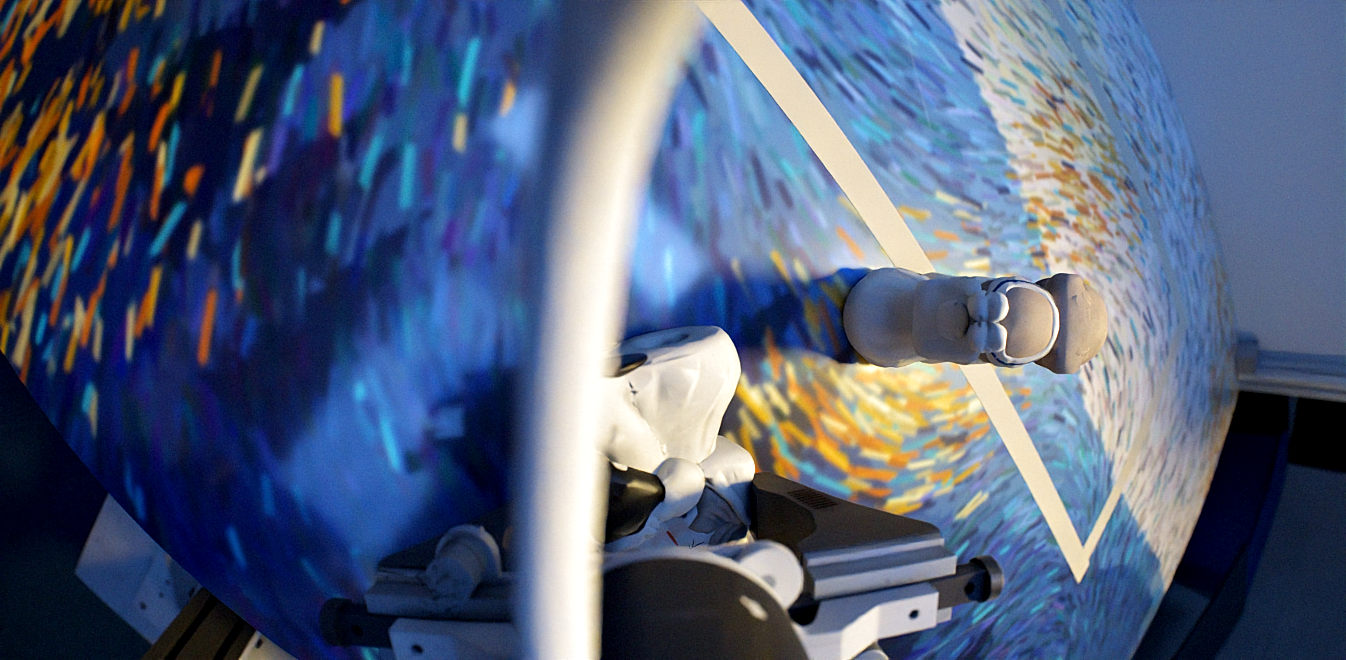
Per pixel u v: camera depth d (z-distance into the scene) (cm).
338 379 16.7
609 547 17.4
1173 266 45.4
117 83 11.3
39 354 10.4
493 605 11.0
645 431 17.3
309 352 16.2
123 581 30.2
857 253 26.1
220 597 14.3
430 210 17.9
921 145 27.8
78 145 10.8
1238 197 48.0
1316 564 96.5
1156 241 42.9
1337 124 31.4
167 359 13.5
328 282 16.4
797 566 10.8
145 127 12.3
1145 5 41.5
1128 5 41.8
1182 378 48.1
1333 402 119.9
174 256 13.5
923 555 12.8
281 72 14.8
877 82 26.4
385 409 17.5
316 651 16.1
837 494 26.4
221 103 13.8
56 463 51.0
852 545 13.4
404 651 9.9
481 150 18.5
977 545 32.0
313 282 16.1
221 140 14.0
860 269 26.3
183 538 13.7
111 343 12.3
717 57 22.4
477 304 18.9
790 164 24.3
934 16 28.2
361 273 16.9
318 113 15.7
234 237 14.6
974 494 31.3
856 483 26.9
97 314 11.9
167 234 13.3
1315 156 35.9
